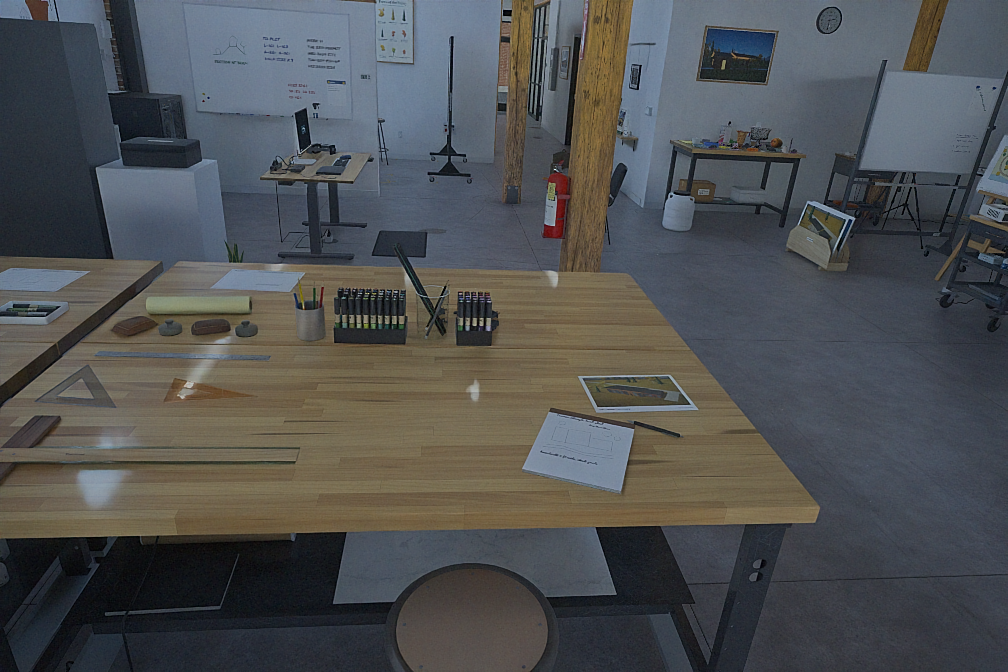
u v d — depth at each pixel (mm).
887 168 6323
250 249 5840
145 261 2490
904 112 6108
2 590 1779
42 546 1935
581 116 3751
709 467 1453
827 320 5079
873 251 7146
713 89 7944
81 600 1763
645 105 8454
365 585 1870
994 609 2402
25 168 4188
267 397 1615
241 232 6318
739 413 1687
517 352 1945
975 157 6365
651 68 8236
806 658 2150
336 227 6698
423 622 1296
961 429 3624
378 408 1599
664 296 5362
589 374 1840
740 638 1543
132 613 1729
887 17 7794
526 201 8422
